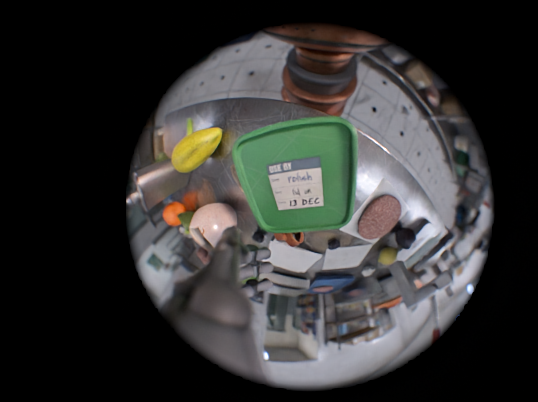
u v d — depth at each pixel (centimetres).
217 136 8.3
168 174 5.8
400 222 18.8
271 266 8.1
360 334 77.8
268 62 29.0
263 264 7.8
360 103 57.4
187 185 12.5
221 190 14.4
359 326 108.3
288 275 33.1
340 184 8.3
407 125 59.4
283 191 8.6
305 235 20.0
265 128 5.5
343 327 89.0
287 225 10.8
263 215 10.1
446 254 51.7
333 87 22.7
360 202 15.8
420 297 11.1
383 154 11.4
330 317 126.8
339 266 28.4
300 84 23.3
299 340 190.1
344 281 38.1
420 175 89.9
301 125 5.7
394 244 23.8
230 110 7.6
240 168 7.2
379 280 44.3
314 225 10.7
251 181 8.1
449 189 92.8
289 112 9.0
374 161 12.1
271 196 8.9
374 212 15.6
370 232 18.2
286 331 227.3
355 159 6.8
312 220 10.4
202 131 6.3
